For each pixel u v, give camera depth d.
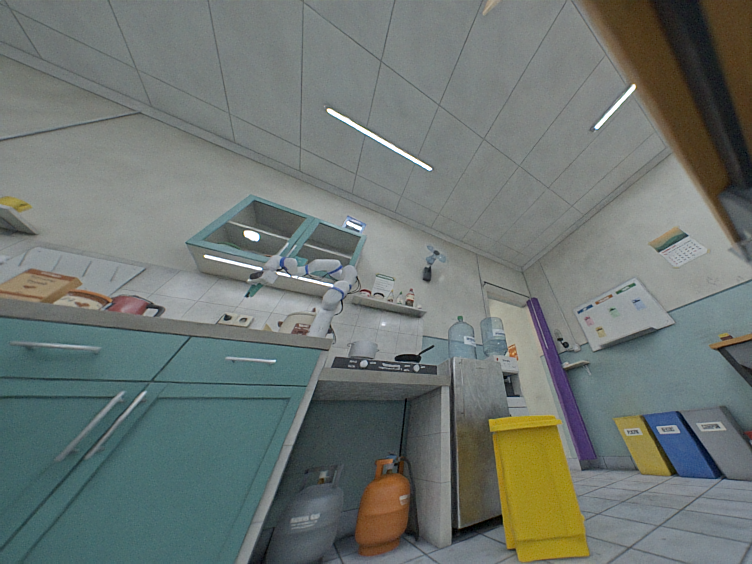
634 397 2.097
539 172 2.656
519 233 3.443
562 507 0.798
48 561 0.502
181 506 0.629
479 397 1.380
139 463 0.634
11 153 1.268
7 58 1.557
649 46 0.268
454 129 2.213
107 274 1.175
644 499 1.195
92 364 0.687
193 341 0.839
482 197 2.870
